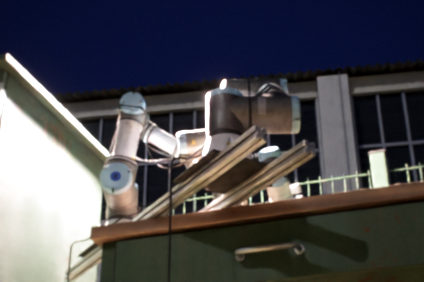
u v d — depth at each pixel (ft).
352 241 5.391
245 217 5.693
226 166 5.158
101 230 6.047
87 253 6.965
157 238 5.904
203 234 5.792
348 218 5.479
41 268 7.276
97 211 8.646
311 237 5.503
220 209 5.791
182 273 5.699
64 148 8.109
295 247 5.395
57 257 7.603
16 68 7.230
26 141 7.376
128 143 6.948
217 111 5.625
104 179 6.684
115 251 6.033
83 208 8.320
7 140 7.051
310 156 5.031
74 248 7.977
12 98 7.255
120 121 7.066
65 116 8.050
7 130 7.078
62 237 7.765
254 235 5.653
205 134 6.955
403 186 5.410
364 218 5.441
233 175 5.509
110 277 5.939
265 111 5.615
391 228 5.345
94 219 8.540
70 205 8.040
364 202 5.449
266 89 6.216
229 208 5.771
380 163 9.785
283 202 5.650
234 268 5.583
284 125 5.641
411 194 5.364
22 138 7.313
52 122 7.946
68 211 7.976
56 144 7.954
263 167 5.395
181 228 5.852
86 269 7.072
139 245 5.927
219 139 5.484
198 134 6.955
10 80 7.273
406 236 5.286
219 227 5.843
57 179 7.854
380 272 5.360
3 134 7.001
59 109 7.934
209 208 5.959
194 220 5.820
